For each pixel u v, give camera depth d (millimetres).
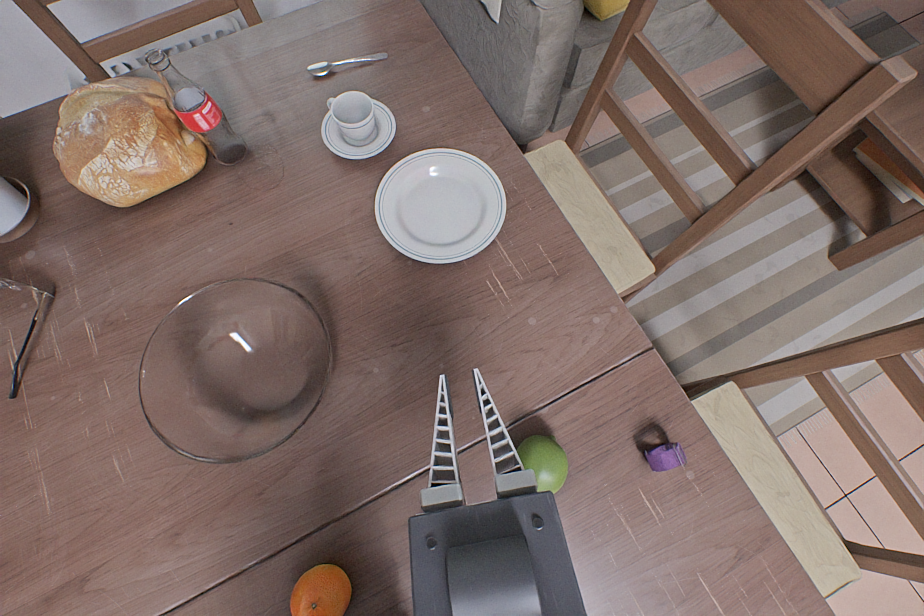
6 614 476
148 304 582
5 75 1305
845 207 1328
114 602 480
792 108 1603
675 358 1327
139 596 482
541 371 556
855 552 772
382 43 716
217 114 567
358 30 724
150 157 572
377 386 550
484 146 657
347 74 697
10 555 493
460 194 627
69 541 498
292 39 718
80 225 616
